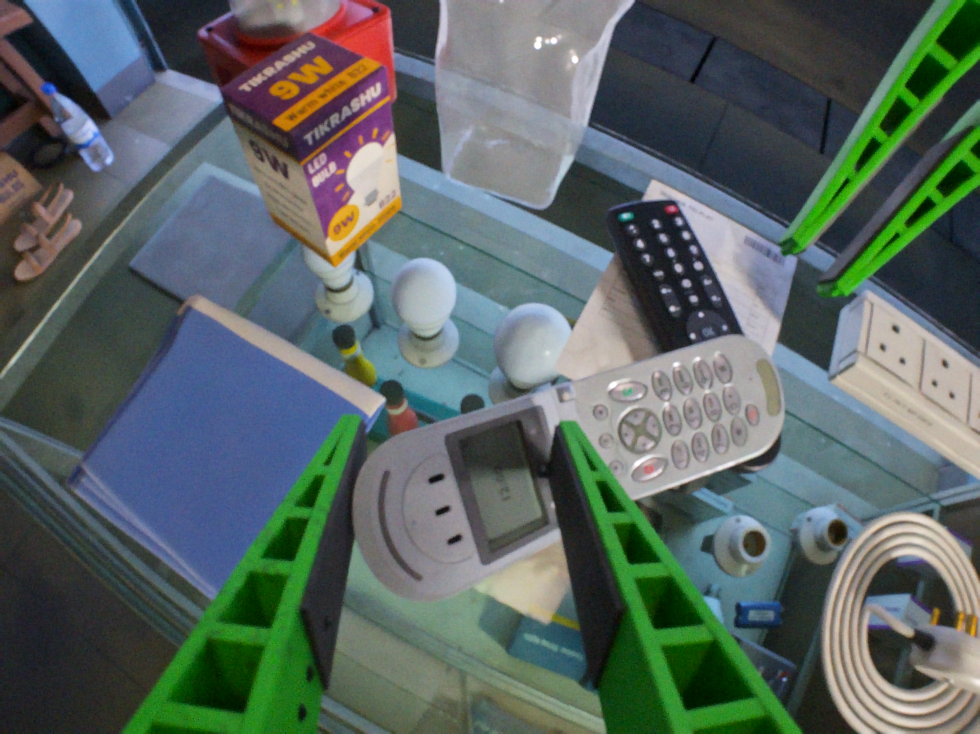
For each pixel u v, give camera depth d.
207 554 0.253
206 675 0.053
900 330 0.314
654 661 0.057
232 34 0.301
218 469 0.274
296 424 0.285
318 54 0.249
